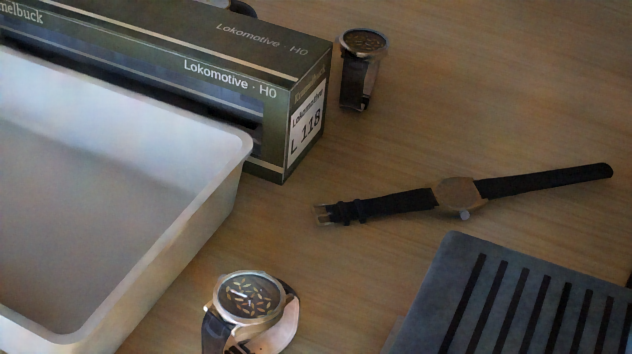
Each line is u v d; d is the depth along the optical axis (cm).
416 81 75.1
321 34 79.7
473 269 46.2
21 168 61.6
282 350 51.4
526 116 72.6
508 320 43.6
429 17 84.0
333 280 56.4
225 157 58.7
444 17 84.3
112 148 62.8
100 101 61.0
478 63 78.3
